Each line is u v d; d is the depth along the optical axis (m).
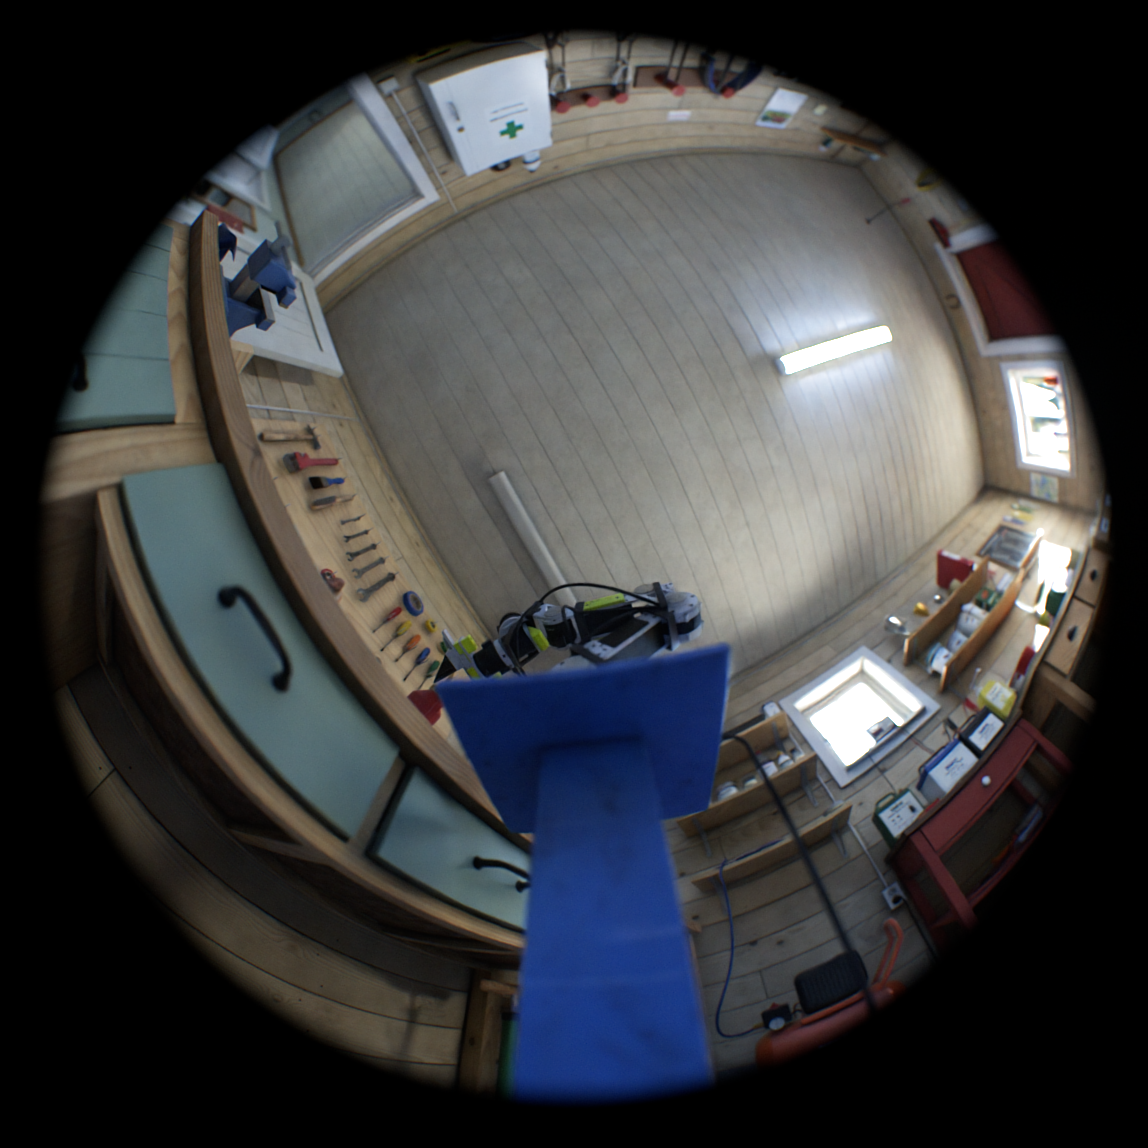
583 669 0.274
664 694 0.275
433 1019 0.246
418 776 0.330
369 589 1.076
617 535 1.797
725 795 1.222
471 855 0.315
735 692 1.973
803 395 1.528
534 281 1.363
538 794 0.239
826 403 1.531
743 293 1.348
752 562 1.843
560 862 0.174
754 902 0.769
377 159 0.868
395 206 0.883
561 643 0.631
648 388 1.558
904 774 0.816
